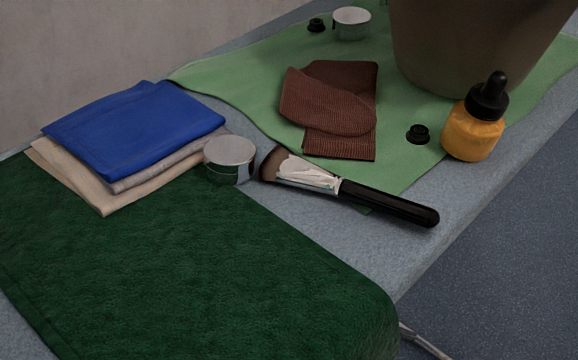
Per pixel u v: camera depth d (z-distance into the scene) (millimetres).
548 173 1805
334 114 544
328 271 414
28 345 373
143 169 484
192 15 703
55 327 379
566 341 1353
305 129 540
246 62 641
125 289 403
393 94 589
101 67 639
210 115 529
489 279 1491
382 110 570
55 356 367
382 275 416
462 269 1517
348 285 404
